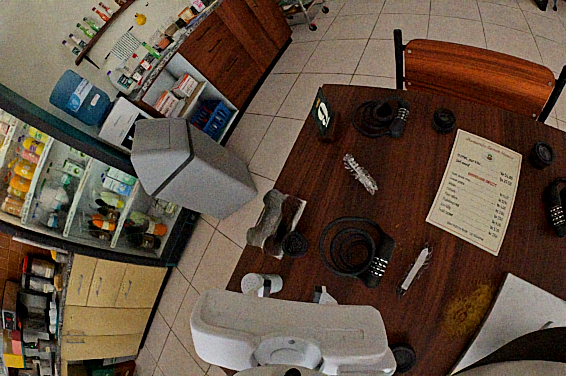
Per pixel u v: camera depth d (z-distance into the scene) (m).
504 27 0.916
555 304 0.126
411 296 0.279
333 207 0.406
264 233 0.425
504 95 0.315
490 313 0.192
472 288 0.233
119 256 1.107
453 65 0.359
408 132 0.384
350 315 0.187
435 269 0.277
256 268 0.432
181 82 1.401
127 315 1.234
